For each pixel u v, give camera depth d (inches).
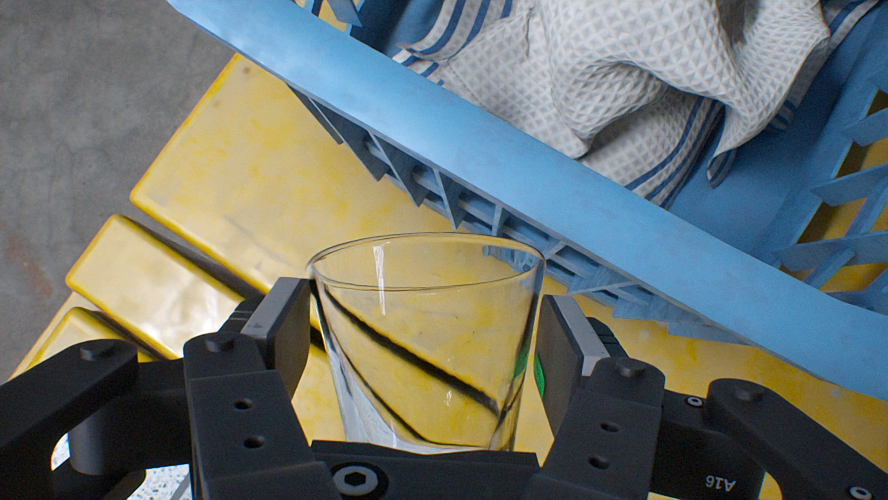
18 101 56.90
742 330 6.17
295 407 15.95
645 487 2.83
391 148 10.69
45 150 55.97
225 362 4.11
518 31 14.95
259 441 3.00
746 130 13.21
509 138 6.51
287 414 3.20
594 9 12.27
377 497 2.99
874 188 12.93
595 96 13.34
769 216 16.39
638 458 3.05
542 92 15.54
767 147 16.74
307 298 5.95
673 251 6.19
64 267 53.93
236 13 6.78
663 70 12.36
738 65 12.82
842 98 16.66
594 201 6.29
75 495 3.91
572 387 4.78
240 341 4.42
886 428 15.64
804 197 15.59
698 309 6.22
